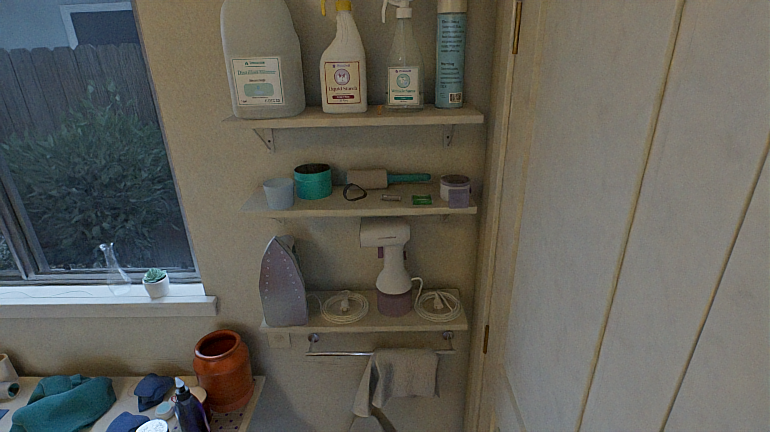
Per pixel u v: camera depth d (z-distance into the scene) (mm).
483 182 1083
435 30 936
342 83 871
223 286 1225
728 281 299
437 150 1053
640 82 408
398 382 1263
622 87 440
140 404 1230
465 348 1325
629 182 432
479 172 1078
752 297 278
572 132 564
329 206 957
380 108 872
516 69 786
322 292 1224
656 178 380
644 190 417
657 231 380
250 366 1237
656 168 397
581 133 538
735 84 289
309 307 1157
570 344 583
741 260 287
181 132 1033
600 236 494
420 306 1131
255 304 1253
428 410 1443
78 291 1271
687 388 343
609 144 470
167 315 1256
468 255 1182
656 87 384
